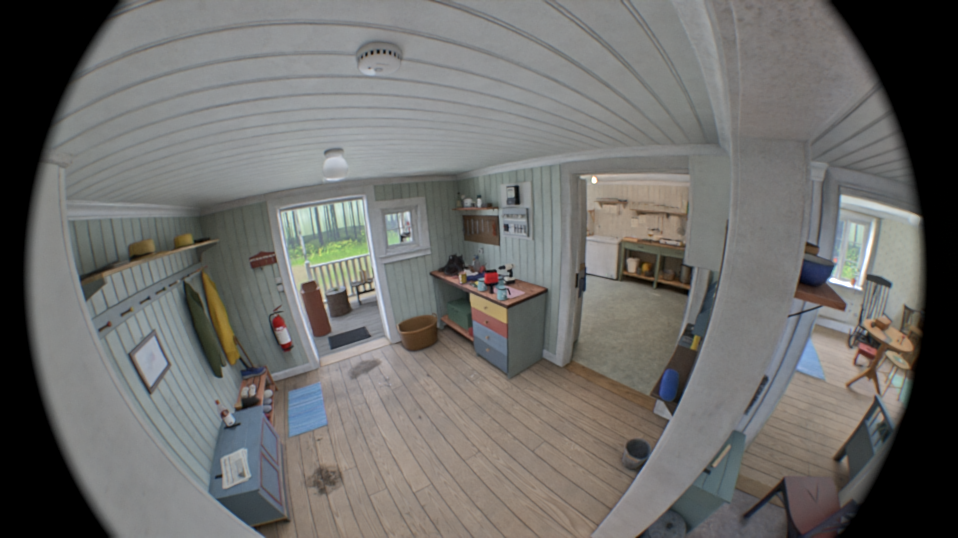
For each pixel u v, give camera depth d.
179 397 0.805
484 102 0.784
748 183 0.309
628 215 4.800
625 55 0.401
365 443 1.668
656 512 0.555
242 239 1.925
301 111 0.587
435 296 3.404
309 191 2.250
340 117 0.727
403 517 1.094
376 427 1.845
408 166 2.116
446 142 1.372
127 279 0.568
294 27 0.238
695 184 0.796
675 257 4.139
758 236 0.316
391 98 0.662
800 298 0.286
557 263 2.305
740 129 0.257
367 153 1.370
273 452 1.248
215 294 1.621
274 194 2.018
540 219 2.346
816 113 0.094
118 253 0.502
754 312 0.342
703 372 0.456
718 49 0.163
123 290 0.527
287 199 2.129
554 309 2.461
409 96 0.670
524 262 2.664
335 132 0.871
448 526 1.049
